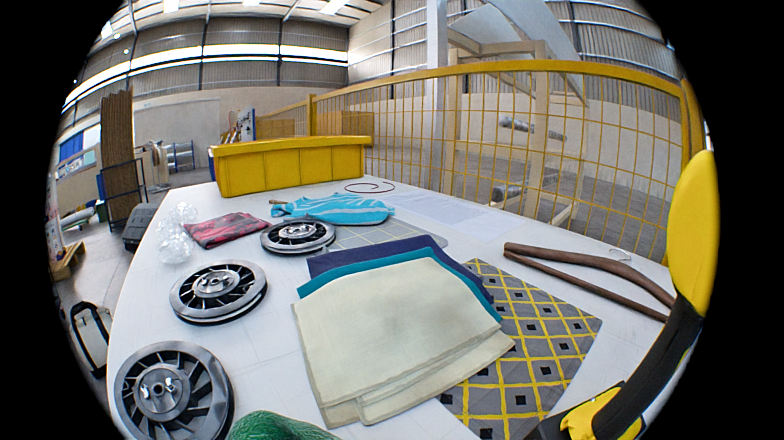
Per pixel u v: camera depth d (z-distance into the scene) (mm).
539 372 180
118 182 2207
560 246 435
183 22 10386
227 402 137
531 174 1487
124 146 2132
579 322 232
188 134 7653
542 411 140
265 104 16719
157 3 6296
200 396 141
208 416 119
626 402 57
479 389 174
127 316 200
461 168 7178
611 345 184
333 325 234
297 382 182
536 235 490
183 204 683
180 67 11828
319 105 19435
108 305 1023
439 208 658
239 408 145
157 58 10285
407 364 199
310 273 327
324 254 351
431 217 589
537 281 326
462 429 141
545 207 3548
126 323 189
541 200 3961
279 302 285
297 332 240
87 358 401
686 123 206
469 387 178
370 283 280
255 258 385
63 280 891
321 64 18489
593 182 6748
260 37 14702
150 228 481
